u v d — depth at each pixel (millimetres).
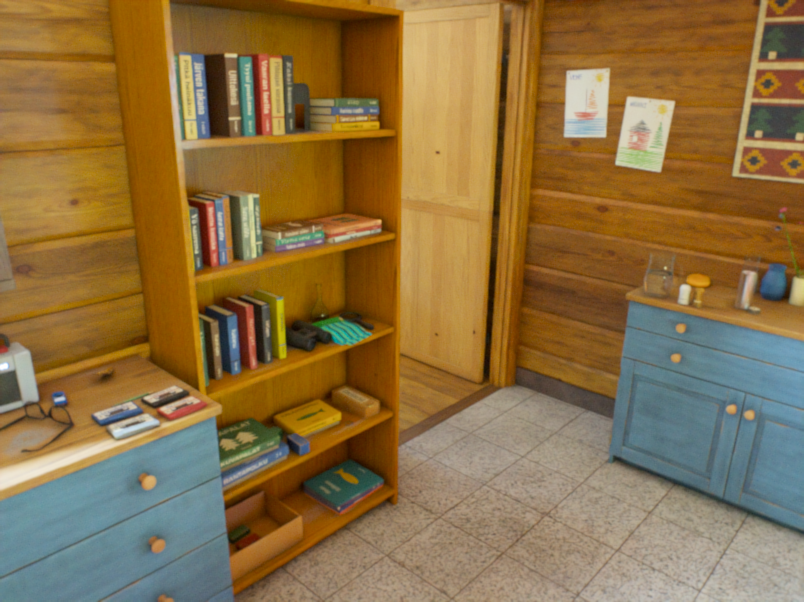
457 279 3530
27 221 1570
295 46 2019
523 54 3001
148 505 1503
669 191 2775
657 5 2625
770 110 2423
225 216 1742
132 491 1462
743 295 2370
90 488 1382
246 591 2090
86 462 1349
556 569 2206
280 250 1916
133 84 1588
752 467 2397
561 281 3255
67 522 1360
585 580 2155
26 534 1298
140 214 1729
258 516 2331
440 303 3661
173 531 1574
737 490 2450
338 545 2313
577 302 3219
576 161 3045
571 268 3200
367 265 2319
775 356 2244
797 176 2413
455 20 3144
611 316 3107
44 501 1311
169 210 1608
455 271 3526
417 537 2361
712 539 2357
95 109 1627
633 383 2662
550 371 3432
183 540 1603
